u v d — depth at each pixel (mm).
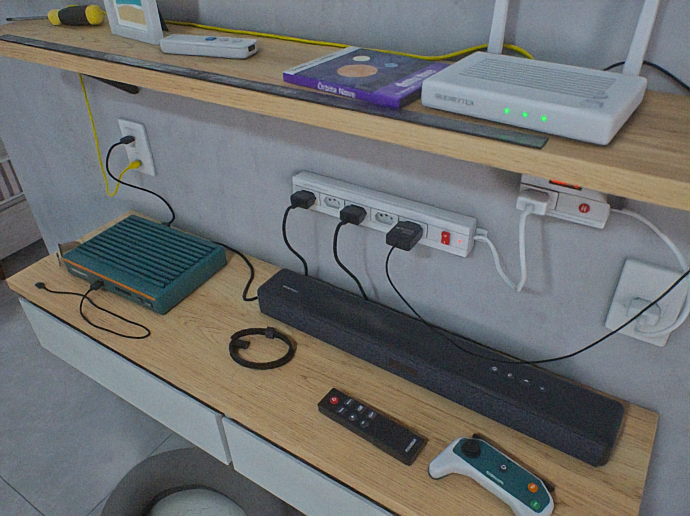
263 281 1101
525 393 772
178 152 1132
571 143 493
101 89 1169
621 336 780
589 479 727
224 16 881
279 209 1048
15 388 2062
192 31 888
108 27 933
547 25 627
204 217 1199
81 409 1972
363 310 927
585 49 618
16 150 1544
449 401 841
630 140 495
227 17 879
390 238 813
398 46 742
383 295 1011
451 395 825
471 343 858
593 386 852
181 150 1123
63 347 1148
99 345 1028
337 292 969
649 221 651
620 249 715
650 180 441
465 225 796
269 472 886
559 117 487
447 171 800
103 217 1458
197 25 905
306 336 968
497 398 774
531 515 663
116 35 883
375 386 870
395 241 810
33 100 1350
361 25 756
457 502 707
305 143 925
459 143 519
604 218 662
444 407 832
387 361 871
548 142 496
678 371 758
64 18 939
